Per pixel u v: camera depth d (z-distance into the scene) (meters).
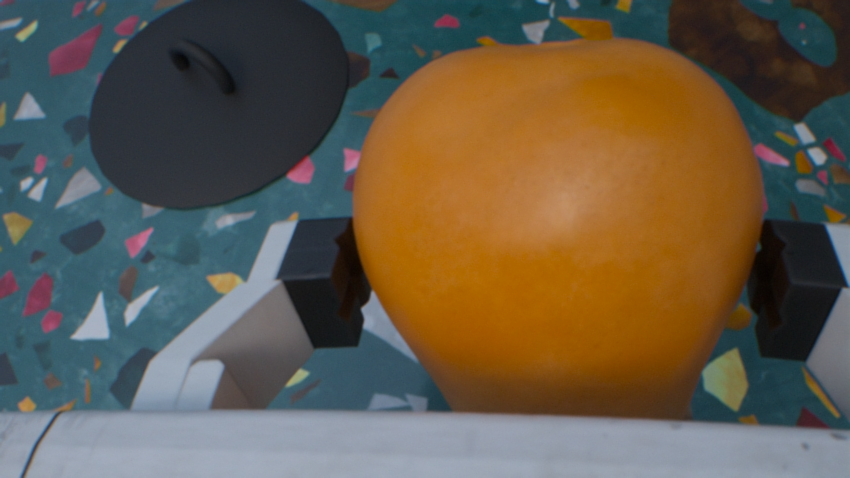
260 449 0.068
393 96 0.087
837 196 0.214
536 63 0.073
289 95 0.221
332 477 0.065
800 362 0.212
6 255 0.229
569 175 0.068
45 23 0.235
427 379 0.218
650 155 0.066
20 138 0.232
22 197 0.230
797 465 0.056
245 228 0.224
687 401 0.103
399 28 0.225
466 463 0.063
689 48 0.219
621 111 0.066
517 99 0.072
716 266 0.076
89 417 0.078
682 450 0.059
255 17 0.223
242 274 0.223
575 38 0.221
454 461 0.063
